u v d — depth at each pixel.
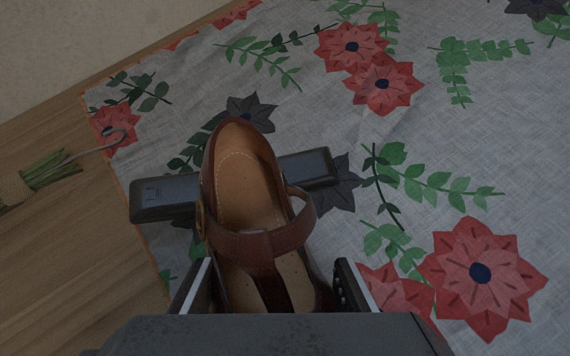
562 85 0.285
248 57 0.347
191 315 0.103
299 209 0.266
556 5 0.325
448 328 0.216
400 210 0.255
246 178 0.208
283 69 0.333
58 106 0.352
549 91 0.284
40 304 0.259
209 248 0.176
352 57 0.329
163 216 0.251
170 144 0.310
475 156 0.266
